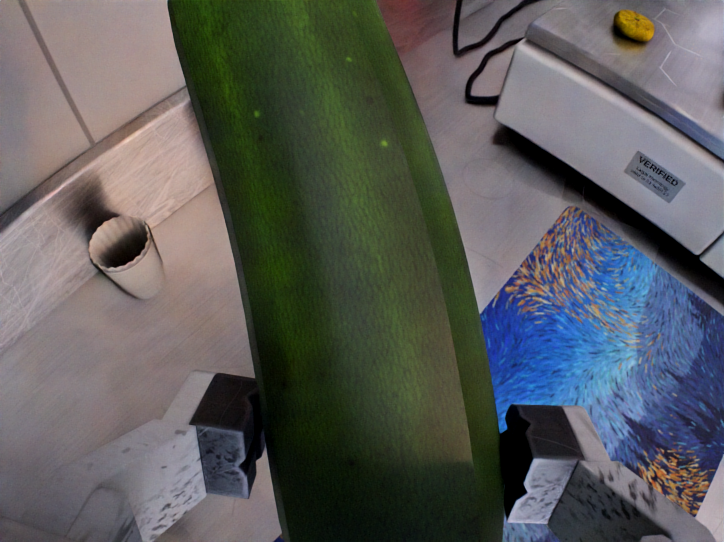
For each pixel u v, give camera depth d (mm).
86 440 304
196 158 386
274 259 74
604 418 322
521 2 606
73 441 303
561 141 419
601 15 388
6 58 222
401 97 77
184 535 277
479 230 407
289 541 78
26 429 304
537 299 371
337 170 71
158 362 338
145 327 351
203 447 77
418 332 72
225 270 379
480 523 72
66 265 340
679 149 335
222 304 364
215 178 84
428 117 478
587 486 71
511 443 89
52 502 54
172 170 373
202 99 76
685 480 296
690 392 332
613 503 66
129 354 340
